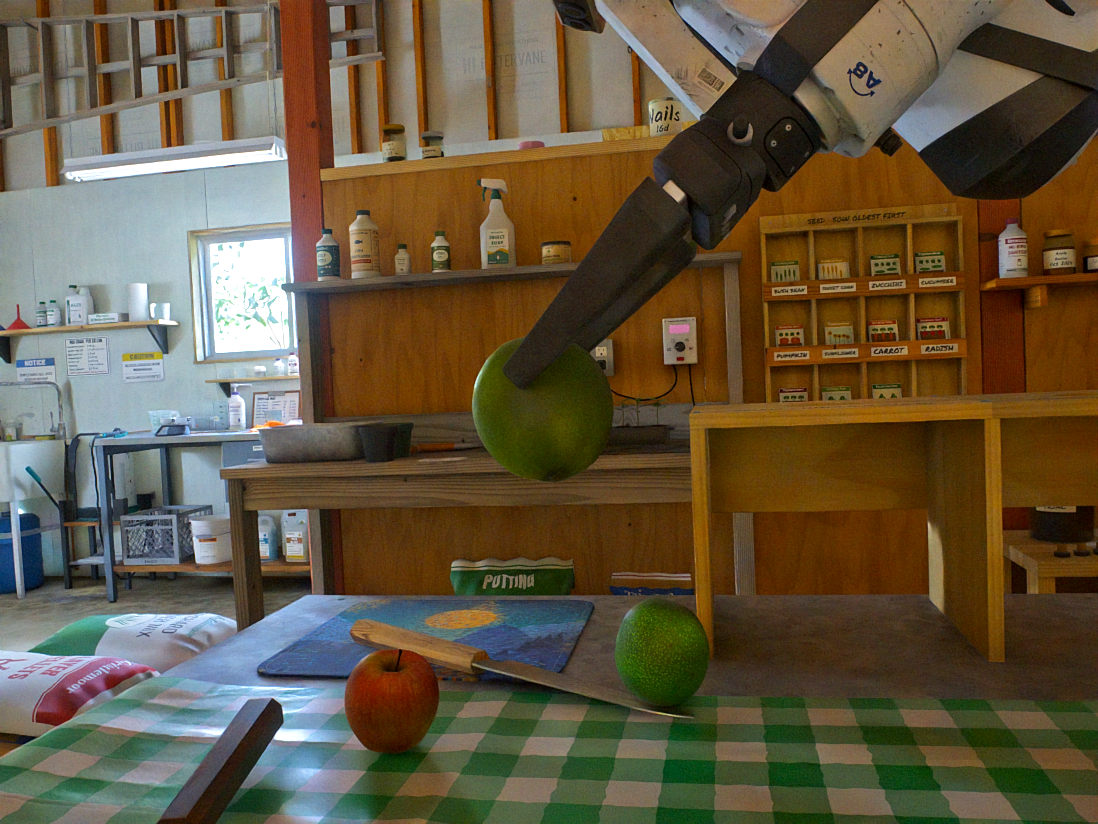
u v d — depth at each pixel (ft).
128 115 17.944
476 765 1.791
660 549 9.207
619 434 8.520
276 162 17.091
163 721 2.101
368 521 9.787
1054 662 2.239
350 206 9.636
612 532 9.291
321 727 2.035
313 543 9.598
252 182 17.204
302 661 2.528
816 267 8.733
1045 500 2.837
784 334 8.782
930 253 8.513
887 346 8.444
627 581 8.695
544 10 16.277
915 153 8.547
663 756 1.788
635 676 1.905
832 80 1.264
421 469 7.605
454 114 16.691
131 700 2.210
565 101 16.044
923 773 1.658
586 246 9.185
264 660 2.580
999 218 8.435
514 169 9.282
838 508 2.958
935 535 2.798
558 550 9.408
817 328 8.762
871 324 8.627
